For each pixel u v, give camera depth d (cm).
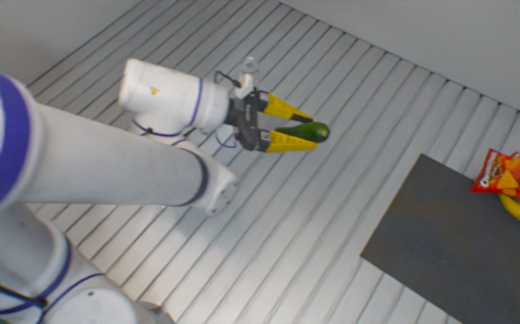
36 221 60.9
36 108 32.1
